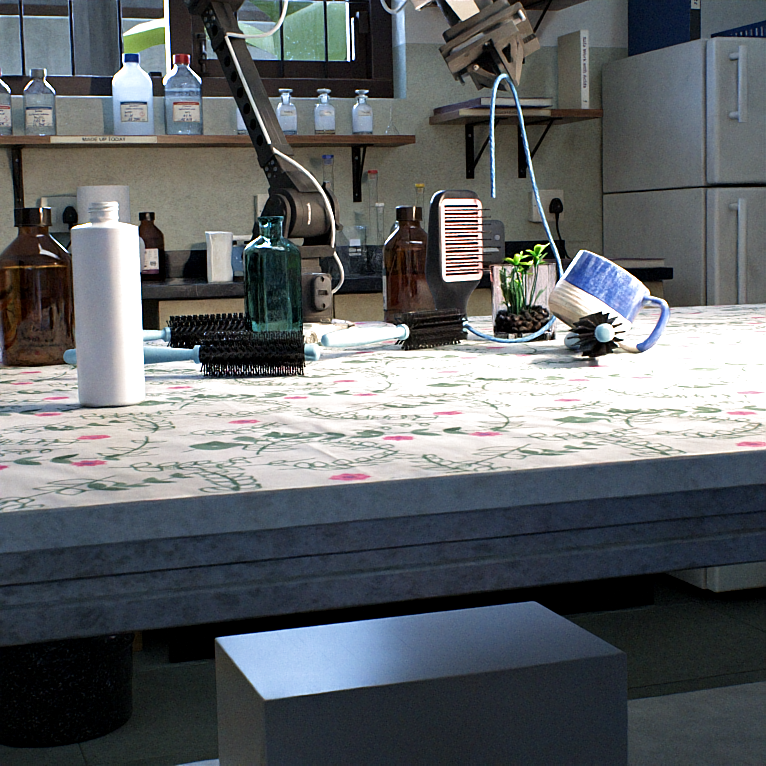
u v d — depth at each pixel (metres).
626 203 3.961
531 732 1.540
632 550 0.819
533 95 4.026
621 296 1.460
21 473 0.807
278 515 0.739
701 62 3.559
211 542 0.739
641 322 1.941
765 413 0.984
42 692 2.744
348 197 3.874
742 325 1.837
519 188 4.038
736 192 3.548
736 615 3.576
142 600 0.730
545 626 1.682
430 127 3.934
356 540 0.764
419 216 2.031
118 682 2.839
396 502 0.759
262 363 1.313
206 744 2.760
